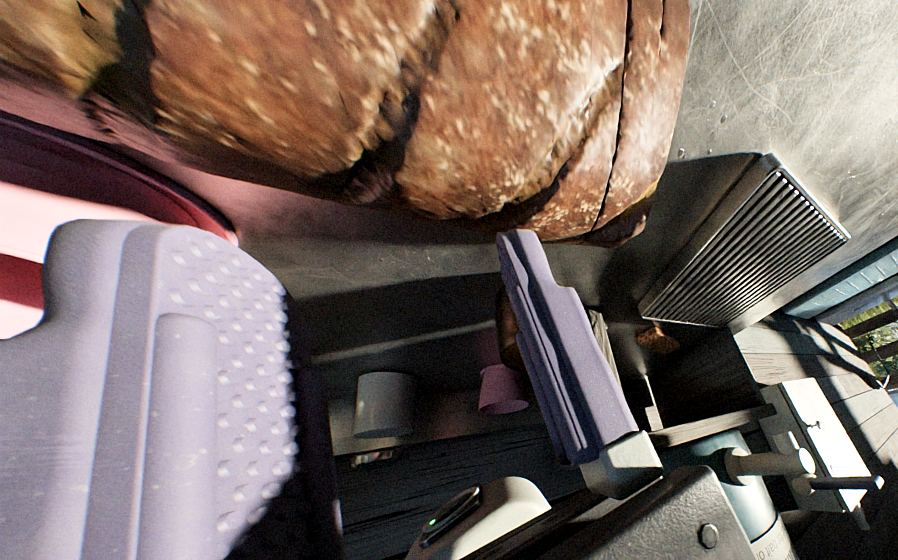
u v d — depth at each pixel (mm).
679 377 574
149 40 51
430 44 64
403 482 359
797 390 884
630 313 335
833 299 1462
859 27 126
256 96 59
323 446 50
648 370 621
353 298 201
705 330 465
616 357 478
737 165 178
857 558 871
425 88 67
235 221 135
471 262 197
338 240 157
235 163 72
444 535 91
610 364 275
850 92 153
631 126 97
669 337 434
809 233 241
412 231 164
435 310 237
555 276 235
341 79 61
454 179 84
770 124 158
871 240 318
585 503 58
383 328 242
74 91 54
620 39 83
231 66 55
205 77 55
